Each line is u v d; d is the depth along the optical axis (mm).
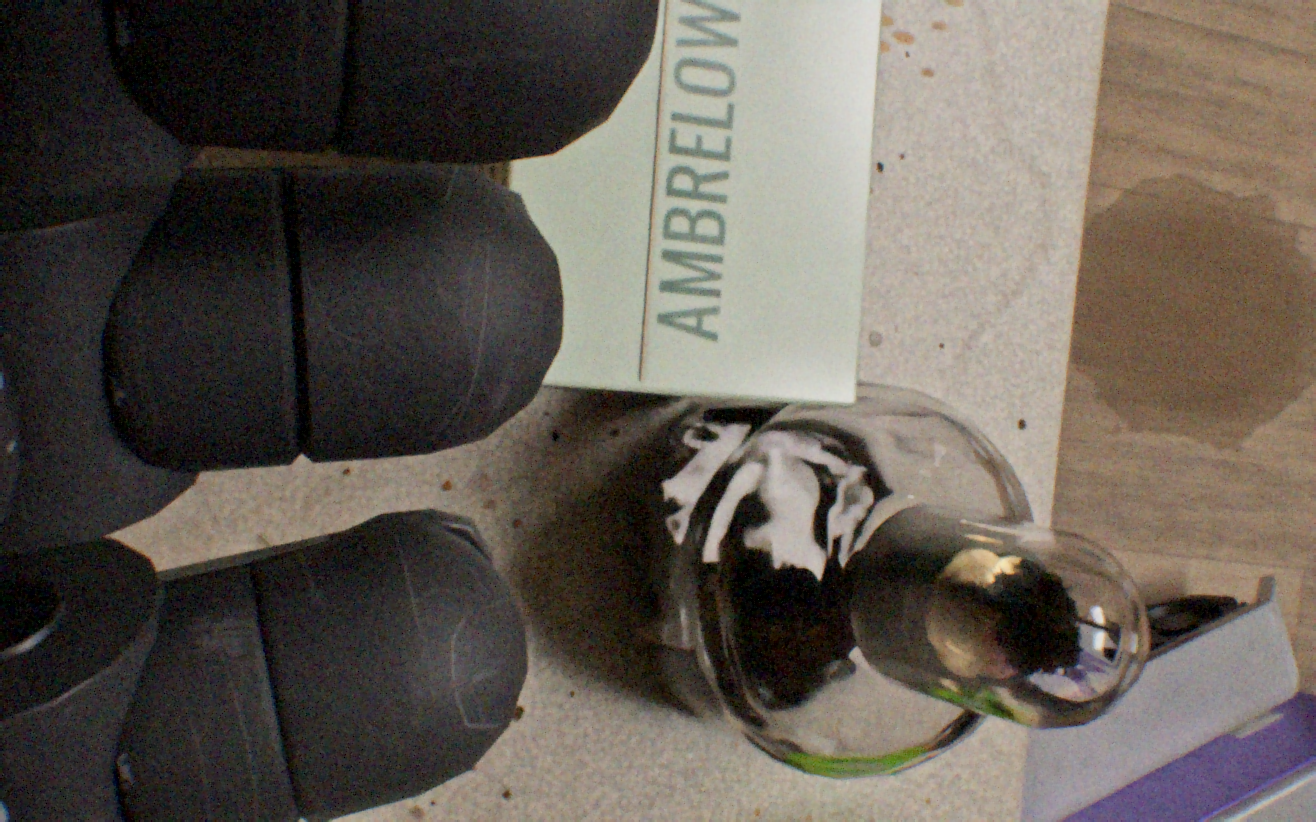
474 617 123
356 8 88
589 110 98
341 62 90
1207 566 1534
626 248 238
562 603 318
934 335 352
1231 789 1227
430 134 95
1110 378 1483
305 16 87
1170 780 1271
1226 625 1325
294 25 88
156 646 116
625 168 238
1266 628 1342
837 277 253
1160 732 1299
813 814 341
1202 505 1531
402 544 125
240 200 111
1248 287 1547
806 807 341
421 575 122
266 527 294
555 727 318
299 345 110
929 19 350
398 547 125
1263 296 1554
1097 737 1274
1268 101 1555
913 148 349
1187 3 1513
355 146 97
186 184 111
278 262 109
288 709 116
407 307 111
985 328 357
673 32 241
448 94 92
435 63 91
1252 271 1549
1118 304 1486
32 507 110
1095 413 1479
